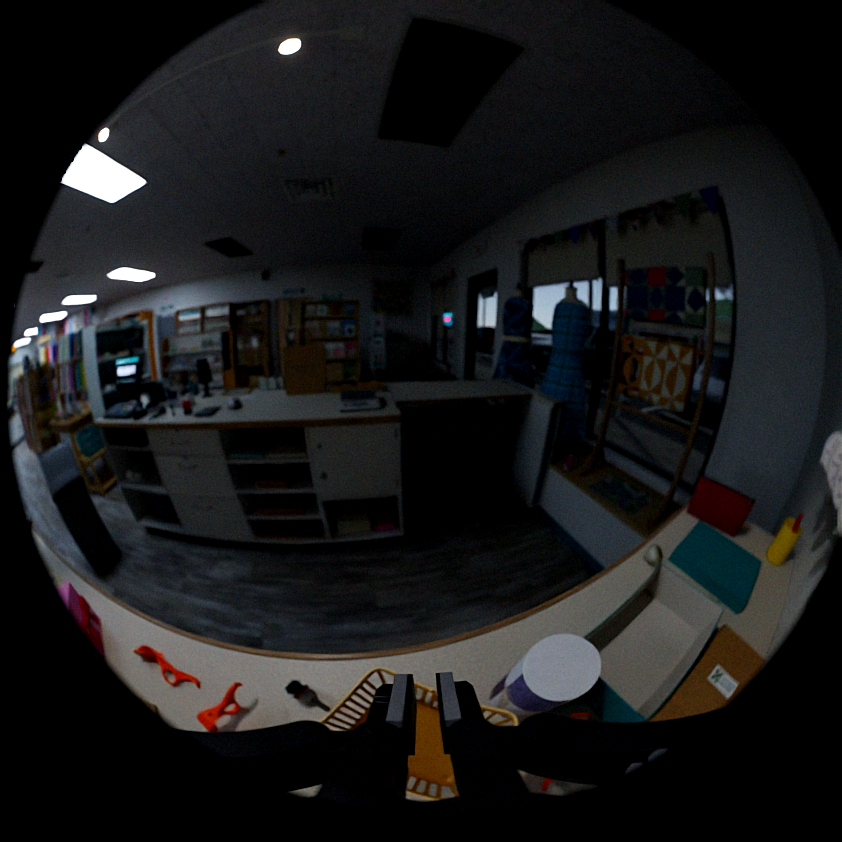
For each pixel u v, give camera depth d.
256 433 1.339
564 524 1.483
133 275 2.377
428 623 0.932
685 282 0.809
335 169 1.672
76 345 1.404
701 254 0.839
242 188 1.561
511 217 2.595
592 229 1.542
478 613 0.989
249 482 1.171
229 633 0.593
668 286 0.908
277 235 3.079
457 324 4.366
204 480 1.004
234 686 0.089
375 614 0.959
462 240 3.884
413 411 1.571
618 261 1.200
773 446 0.479
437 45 0.436
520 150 1.380
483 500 1.962
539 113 0.909
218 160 0.995
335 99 0.800
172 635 0.116
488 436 1.800
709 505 0.379
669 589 0.232
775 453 0.460
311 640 0.736
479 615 0.977
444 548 1.460
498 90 0.767
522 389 1.797
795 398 0.357
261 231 2.781
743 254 0.538
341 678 0.180
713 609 0.133
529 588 1.120
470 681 0.192
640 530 0.926
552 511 1.614
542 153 1.360
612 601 0.282
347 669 0.196
